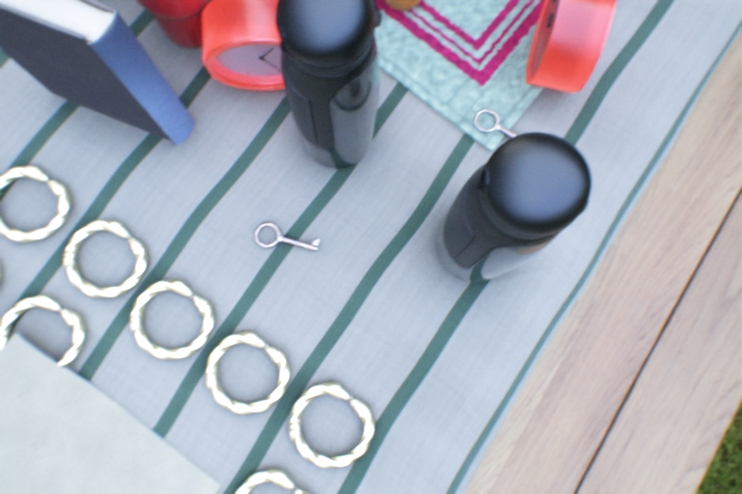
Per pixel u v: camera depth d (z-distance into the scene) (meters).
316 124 0.540
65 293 0.646
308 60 0.437
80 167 0.671
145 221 0.660
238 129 0.680
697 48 0.695
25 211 0.662
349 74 0.465
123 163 0.672
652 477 0.903
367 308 0.645
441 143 0.679
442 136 0.681
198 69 0.693
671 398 0.923
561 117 0.685
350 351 0.636
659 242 0.967
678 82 0.687
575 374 0.929
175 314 0.642
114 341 0.637
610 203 0.663
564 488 0.899
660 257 0.962
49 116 0.681
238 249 0.655
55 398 0.623
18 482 0.611
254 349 0.636
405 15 0.703
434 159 0.676
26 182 0.667
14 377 0.622
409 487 0.606
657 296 0.951
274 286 0.648
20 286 0.647
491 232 0.450
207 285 0.648
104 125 0.680
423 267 0.653
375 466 0.613
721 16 0.704
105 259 0.653
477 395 0.622
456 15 0.703
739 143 0.998
